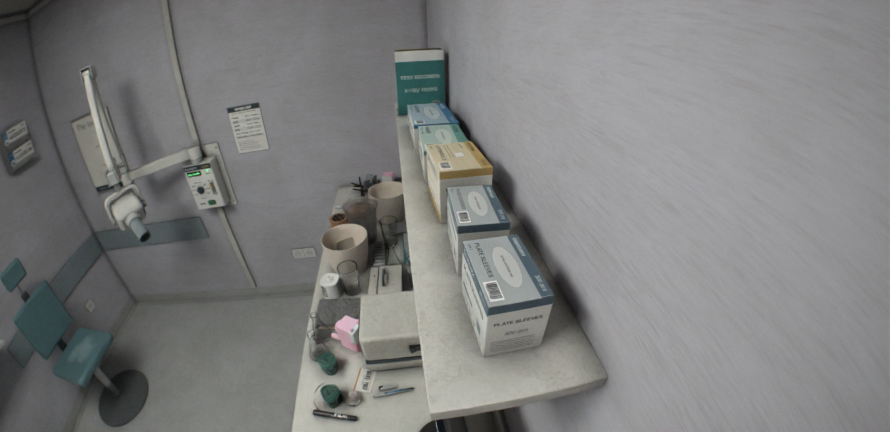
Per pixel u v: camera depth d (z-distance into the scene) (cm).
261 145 184.0
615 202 30.4
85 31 114.1
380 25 158.0
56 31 103.9
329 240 140.6
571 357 35.6
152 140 166.6
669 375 23.3
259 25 146.1
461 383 33.7
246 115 172.1
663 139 22.6
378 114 186.1
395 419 87.3
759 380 14.4
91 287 181.6
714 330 18.7
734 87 15.0
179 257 217.8
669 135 21.9
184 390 173.8
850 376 7.9
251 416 165.8
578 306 39.9
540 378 33.7
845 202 8.9
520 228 57.4
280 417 167.4
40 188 132.3
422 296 44.7
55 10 95.3
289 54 158.3
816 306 10.8
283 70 162.6
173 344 203.8
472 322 40.1
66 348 128.9
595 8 27.3
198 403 167.8
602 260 33.7
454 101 109.4
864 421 6.1
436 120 88.2
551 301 32.9
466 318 41.3
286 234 221.8
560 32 35.1
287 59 159.6
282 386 184.8
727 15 13.8
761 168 14.3
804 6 8.3
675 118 20.9
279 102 172.2
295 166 195.7
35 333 104.0
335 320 117.4
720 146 17.2
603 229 33.1
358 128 189.0
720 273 18.3
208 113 166.6
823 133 9.7
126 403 153.9
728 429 16.2
